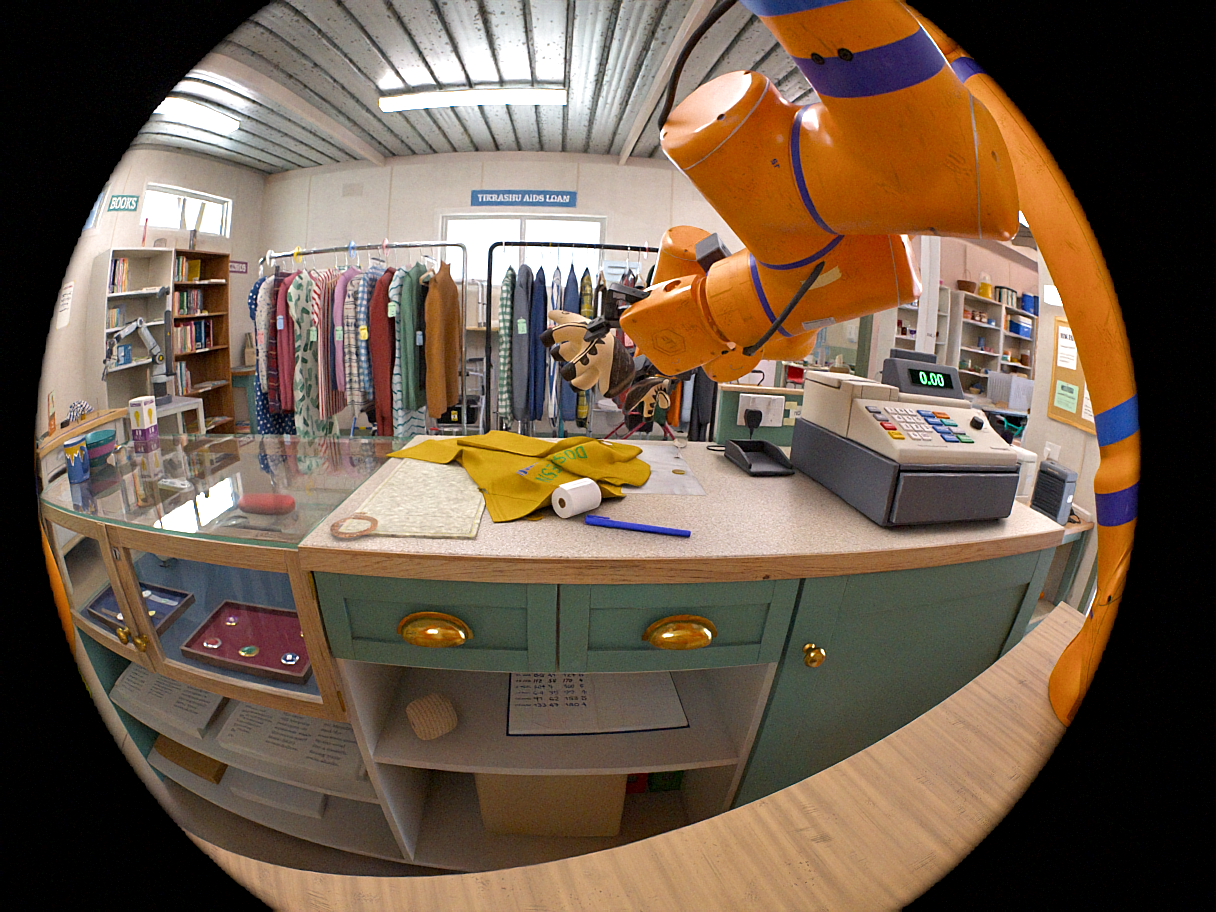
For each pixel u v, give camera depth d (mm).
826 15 140
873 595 640
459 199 4223
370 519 643
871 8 123
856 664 685
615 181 4264
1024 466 1603
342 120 2887
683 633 606
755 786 742
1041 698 354
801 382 7447
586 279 2083
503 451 1015
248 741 767
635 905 241
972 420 736
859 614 656
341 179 4063
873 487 702
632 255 4467
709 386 2208
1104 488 229
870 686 704
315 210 4124
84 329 1891
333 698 636
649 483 862
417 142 3688
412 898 228
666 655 639
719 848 287
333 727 874
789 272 374
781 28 169
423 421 2589
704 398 2225
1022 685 393
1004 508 677
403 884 239
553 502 710
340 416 4703
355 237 4240
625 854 287
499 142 3833
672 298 490
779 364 4809
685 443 1135
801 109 265
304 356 2174
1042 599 1637
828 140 244
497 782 856
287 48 1553
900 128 182
